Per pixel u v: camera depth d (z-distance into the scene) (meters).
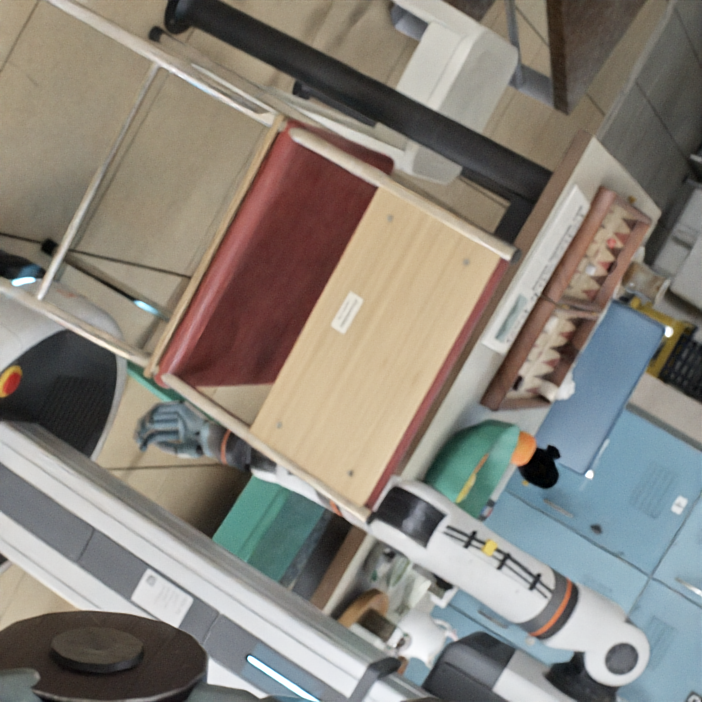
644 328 3.321
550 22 2.862
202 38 2.653
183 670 0.095
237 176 3.069
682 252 7.593
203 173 2.930
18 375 2.141
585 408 3.382
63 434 2.377
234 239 2.029
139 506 2.081
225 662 1.987
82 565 2.061
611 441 4.800
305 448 1.949
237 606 1.989
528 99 4.451
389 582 2.480
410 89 2.558
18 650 0.095
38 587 3.270
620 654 2.022
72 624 0.100
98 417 2.457
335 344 1.942
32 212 2.476
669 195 7.103
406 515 1.989
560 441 3.409
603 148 2.294
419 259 1.897
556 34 2.891
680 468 4.726
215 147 2.916
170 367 2.060
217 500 3.959
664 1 5.209
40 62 2.271
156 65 2.052
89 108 2.459
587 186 2.331
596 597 2.043
